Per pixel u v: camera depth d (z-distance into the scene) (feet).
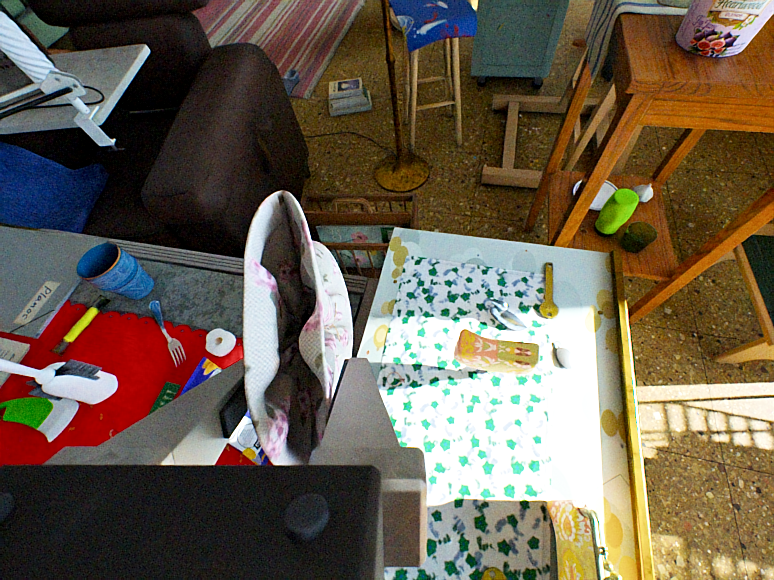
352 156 5.720
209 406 0.325
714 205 4.544
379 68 6.968
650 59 1.691
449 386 1.513
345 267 4.377
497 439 1.391
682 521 2.965
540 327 1.607
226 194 2.841
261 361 0.341
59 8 3.537
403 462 0.241
